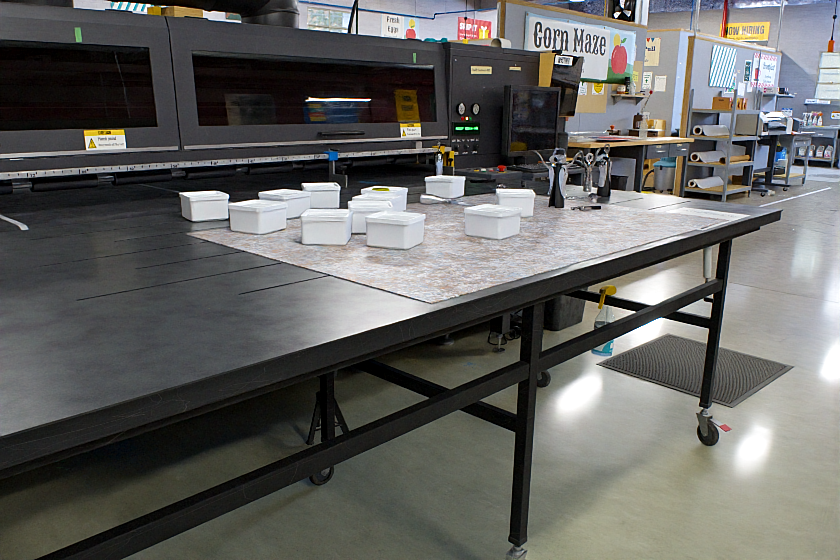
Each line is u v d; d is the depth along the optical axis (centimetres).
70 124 292.8
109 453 255.8
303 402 303.1
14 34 203.7
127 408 83.3
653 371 342.9
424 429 280.3
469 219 184.1
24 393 83.8
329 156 284.4
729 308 454.5
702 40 955.5
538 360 172.4
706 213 234.6
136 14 230.7
